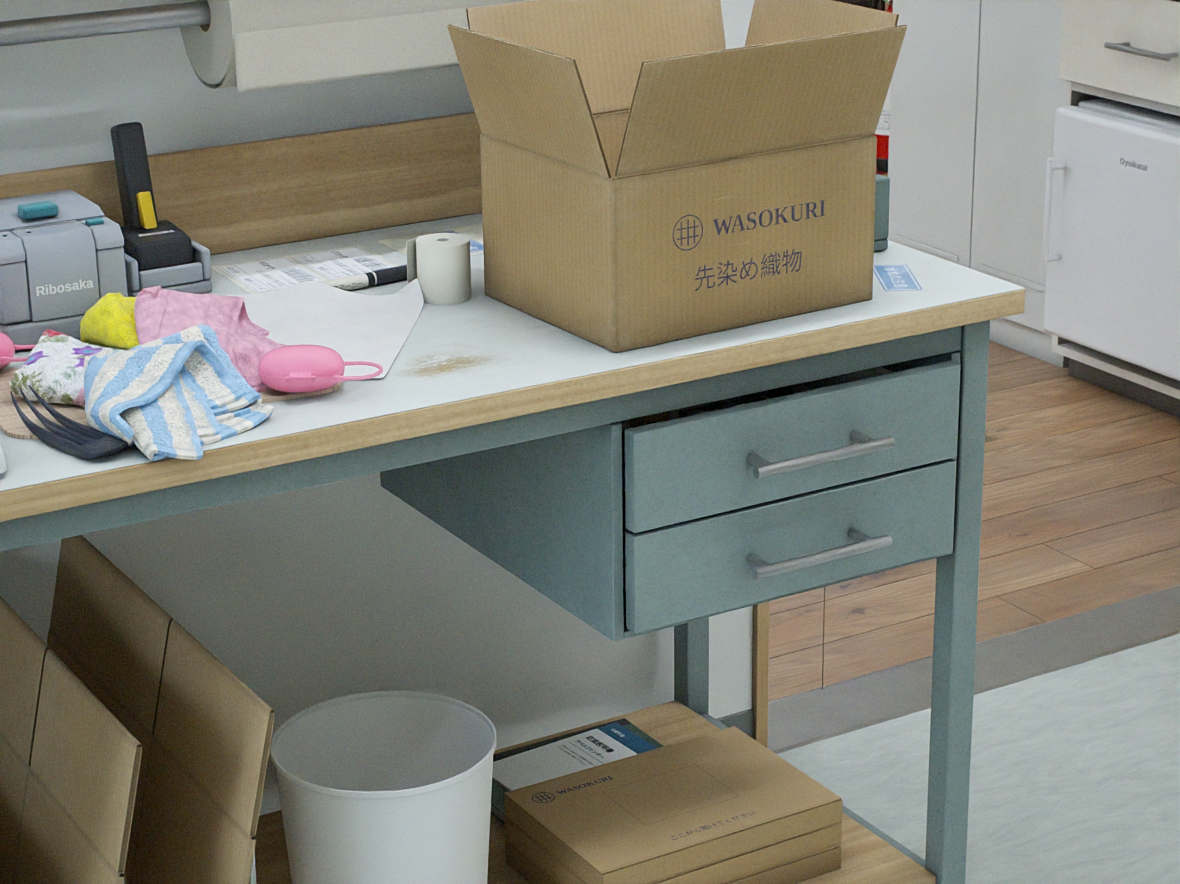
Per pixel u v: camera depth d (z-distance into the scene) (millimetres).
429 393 2238
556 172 2369
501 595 3095
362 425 2174
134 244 2519
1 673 2487
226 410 2152
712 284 2384
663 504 2393
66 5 2582
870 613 3857
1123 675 3629
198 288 2547
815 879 2778
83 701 2294
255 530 2883
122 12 2479
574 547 2468
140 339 2221
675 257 2351
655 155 2296
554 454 2468
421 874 2468
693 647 3186
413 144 2797
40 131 2607
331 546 2943
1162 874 3074
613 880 2626
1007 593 3927
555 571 2514
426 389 2249
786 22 2569
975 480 2624
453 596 3057
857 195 2454
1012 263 5085
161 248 2528
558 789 2799
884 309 2473
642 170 2300
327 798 2435
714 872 2699
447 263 2495
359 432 2174
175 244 2535
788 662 3688
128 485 2072
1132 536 4149
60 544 2757
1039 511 4265
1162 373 4594
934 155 5243
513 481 2559
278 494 2885
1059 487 4376
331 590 2961
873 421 2504
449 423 2221
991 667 3656
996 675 3630
